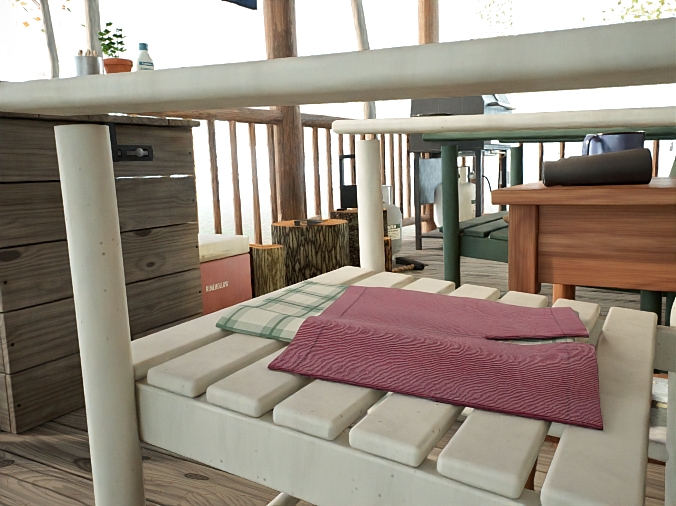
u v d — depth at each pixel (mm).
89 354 465
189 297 1839
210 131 2774
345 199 3349
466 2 19435
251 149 3043
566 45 249
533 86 288
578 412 432
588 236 843
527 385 467
